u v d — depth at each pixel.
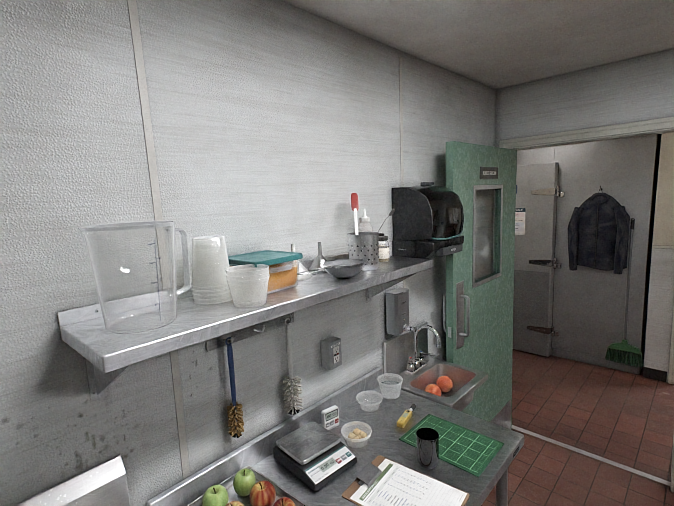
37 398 0.931
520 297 4.282
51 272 0.932
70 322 0.959
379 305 1.891
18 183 0.878
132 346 0.786
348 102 1.632
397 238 1.905
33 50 0.883
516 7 1.497
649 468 2.545
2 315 0.875
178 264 1.151
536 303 4.179
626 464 2.584
